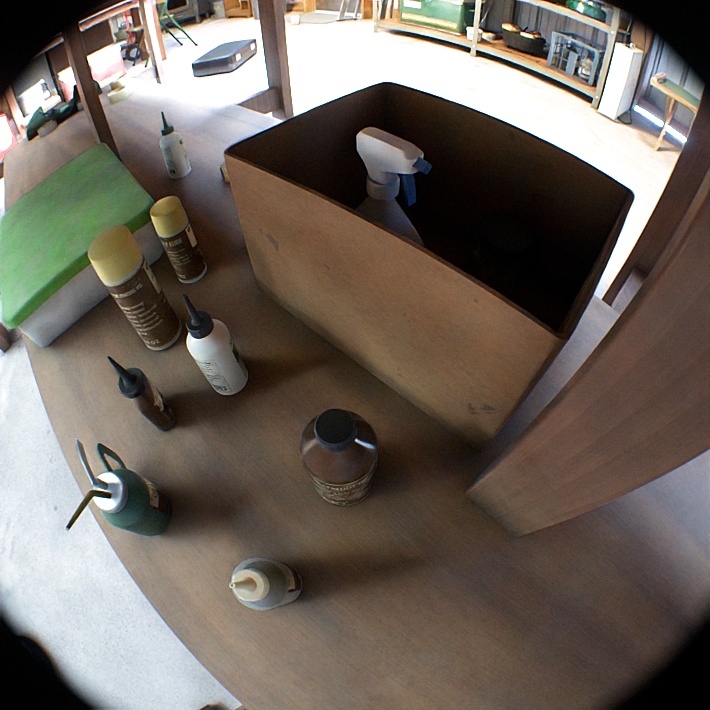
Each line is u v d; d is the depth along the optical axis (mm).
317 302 494
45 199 625
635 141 1541
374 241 335
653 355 148
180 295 609
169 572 396
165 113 1034
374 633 366
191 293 610
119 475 376
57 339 572
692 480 427
